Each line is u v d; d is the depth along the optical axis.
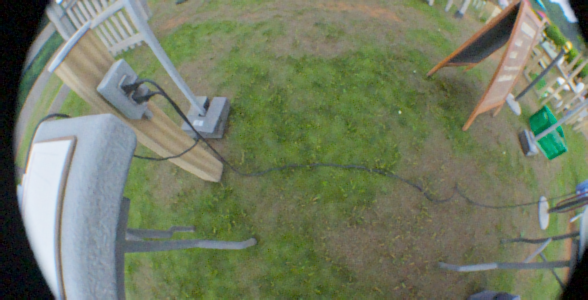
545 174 0.771
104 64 0.185
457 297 0.519
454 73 1.184
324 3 1.575
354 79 1.071
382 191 0.786
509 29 0.506
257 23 1.375
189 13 1.638
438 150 0.876
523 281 0.426
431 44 1.346
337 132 0.911
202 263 0.625
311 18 1.405
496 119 1.002
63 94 0.731
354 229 0.716
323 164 0.833
